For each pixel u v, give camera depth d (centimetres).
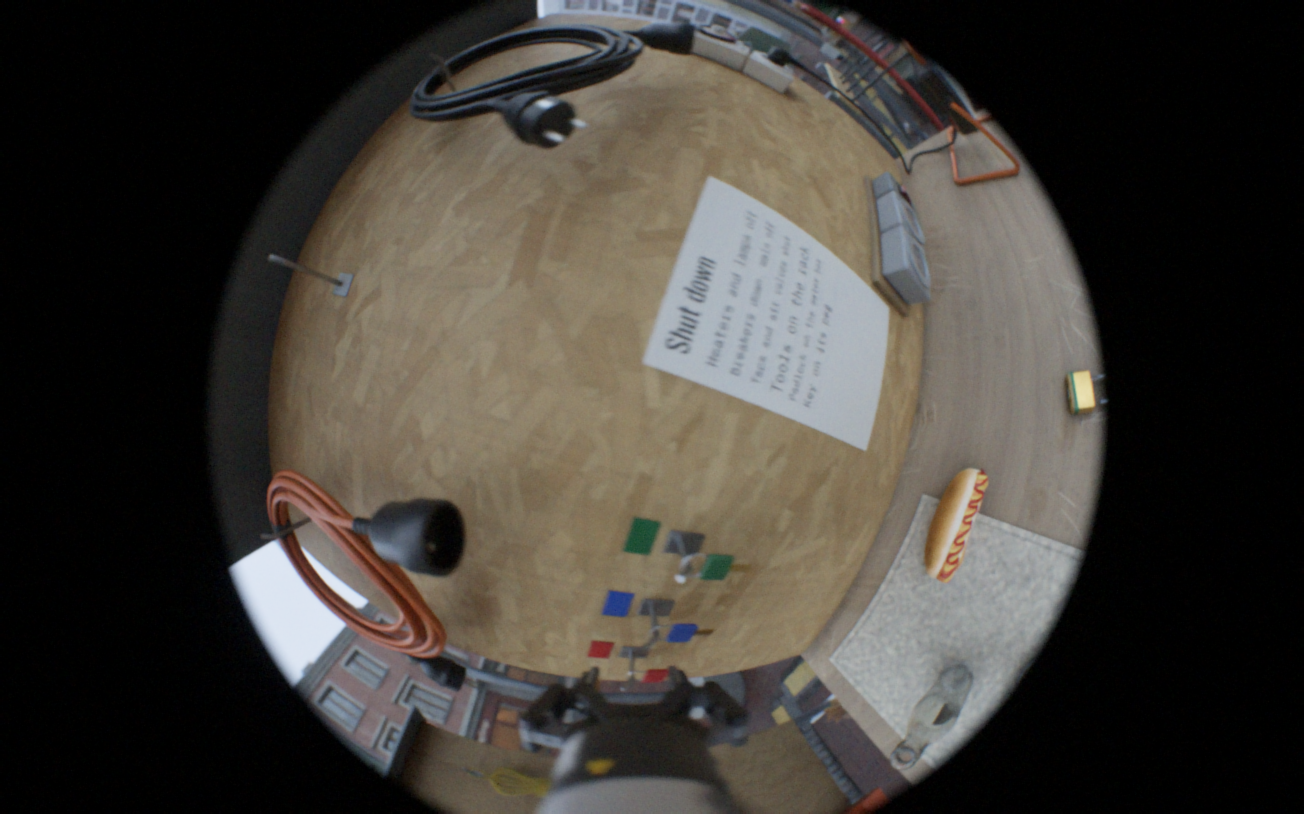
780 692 78.2
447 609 16.0
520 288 15.3
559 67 6.5
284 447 9.1
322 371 11.0
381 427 13.6
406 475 14.5
